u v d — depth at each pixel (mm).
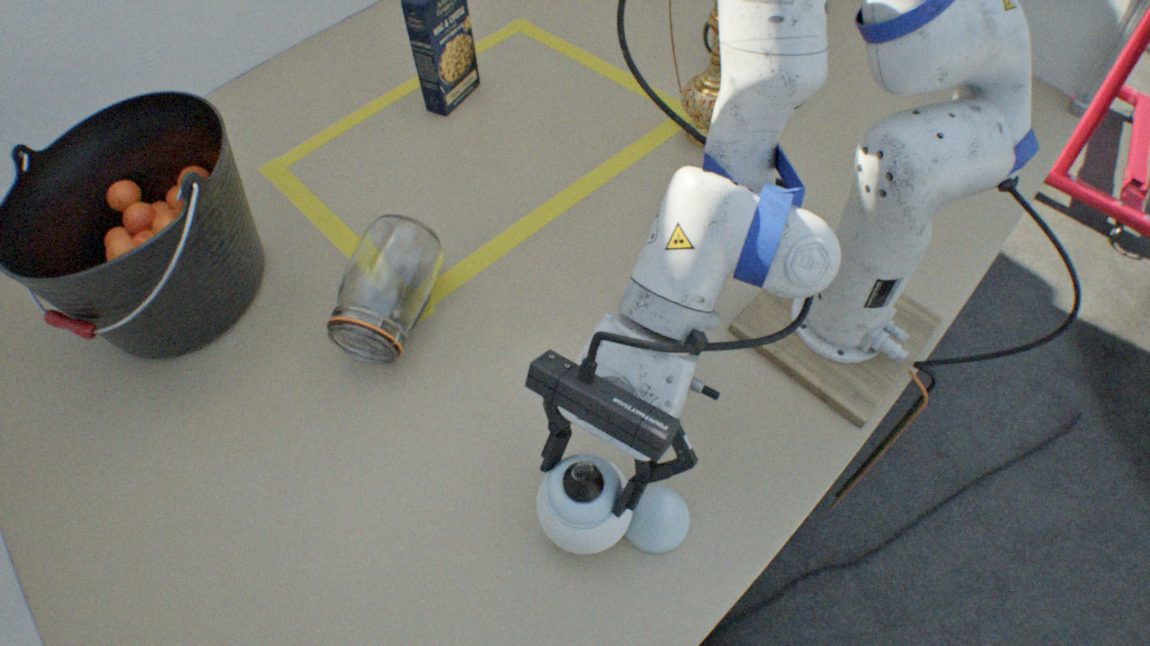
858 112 1053
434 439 738
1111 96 1596
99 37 947
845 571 1356
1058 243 576
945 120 532
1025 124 536
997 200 928
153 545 665
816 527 1418
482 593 636
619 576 643
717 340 802
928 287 837
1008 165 548
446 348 809
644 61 1149
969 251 871
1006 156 541
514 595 635
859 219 615
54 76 924
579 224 921
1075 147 1770
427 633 614
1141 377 1583
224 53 1142
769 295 817
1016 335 1686
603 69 1137
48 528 673
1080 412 1537
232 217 753
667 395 533
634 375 541
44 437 745
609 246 896
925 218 565
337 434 744
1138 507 1373
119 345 771
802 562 1374
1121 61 1515
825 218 914
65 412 767
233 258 776
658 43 1182
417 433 743
